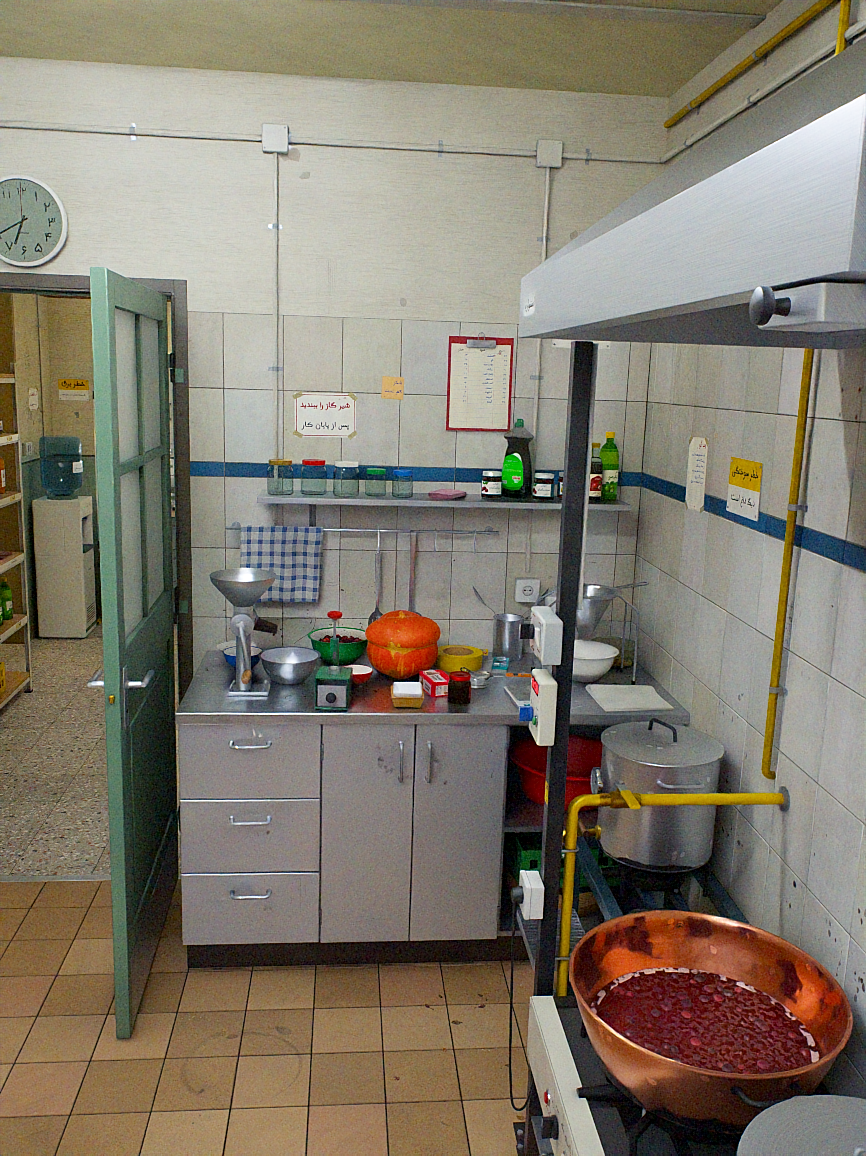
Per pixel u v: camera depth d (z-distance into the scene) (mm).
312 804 2978
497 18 2618
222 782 2938
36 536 6628
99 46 2959
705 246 998
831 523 2154
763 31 2548
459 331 3379
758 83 2574
